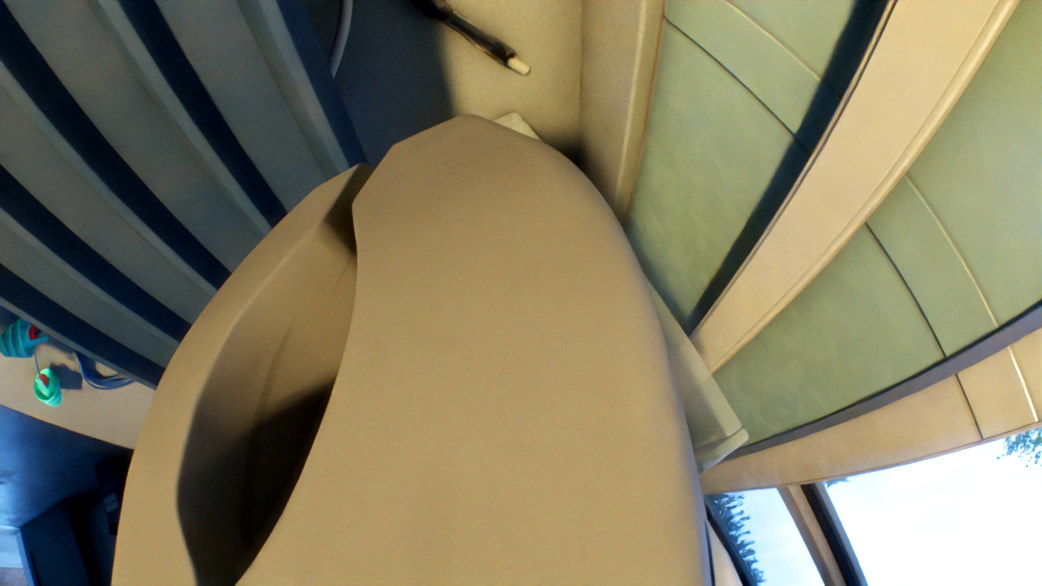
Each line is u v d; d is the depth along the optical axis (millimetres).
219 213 152
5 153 70
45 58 62
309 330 67
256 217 153
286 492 56
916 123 110
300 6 104
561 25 287
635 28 243
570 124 390
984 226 107
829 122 157
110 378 323
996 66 70
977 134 93
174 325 177
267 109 129
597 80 321
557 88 344
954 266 131
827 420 272
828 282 227
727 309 321
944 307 144
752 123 226
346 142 154
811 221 198
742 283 287
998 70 70
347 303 73
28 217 88
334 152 150
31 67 58
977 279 119
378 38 235
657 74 281
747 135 235
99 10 62
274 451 57
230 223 159
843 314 224
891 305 182
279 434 59
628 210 443
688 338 412
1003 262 102
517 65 291
